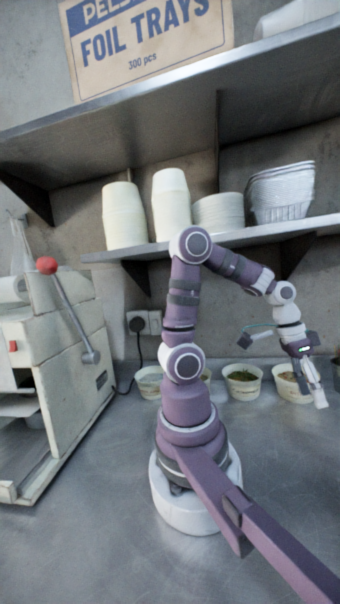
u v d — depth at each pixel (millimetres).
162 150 604
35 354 419
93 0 409
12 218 754
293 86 434
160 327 730
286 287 362
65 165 617
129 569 295
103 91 434
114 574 291
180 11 378
